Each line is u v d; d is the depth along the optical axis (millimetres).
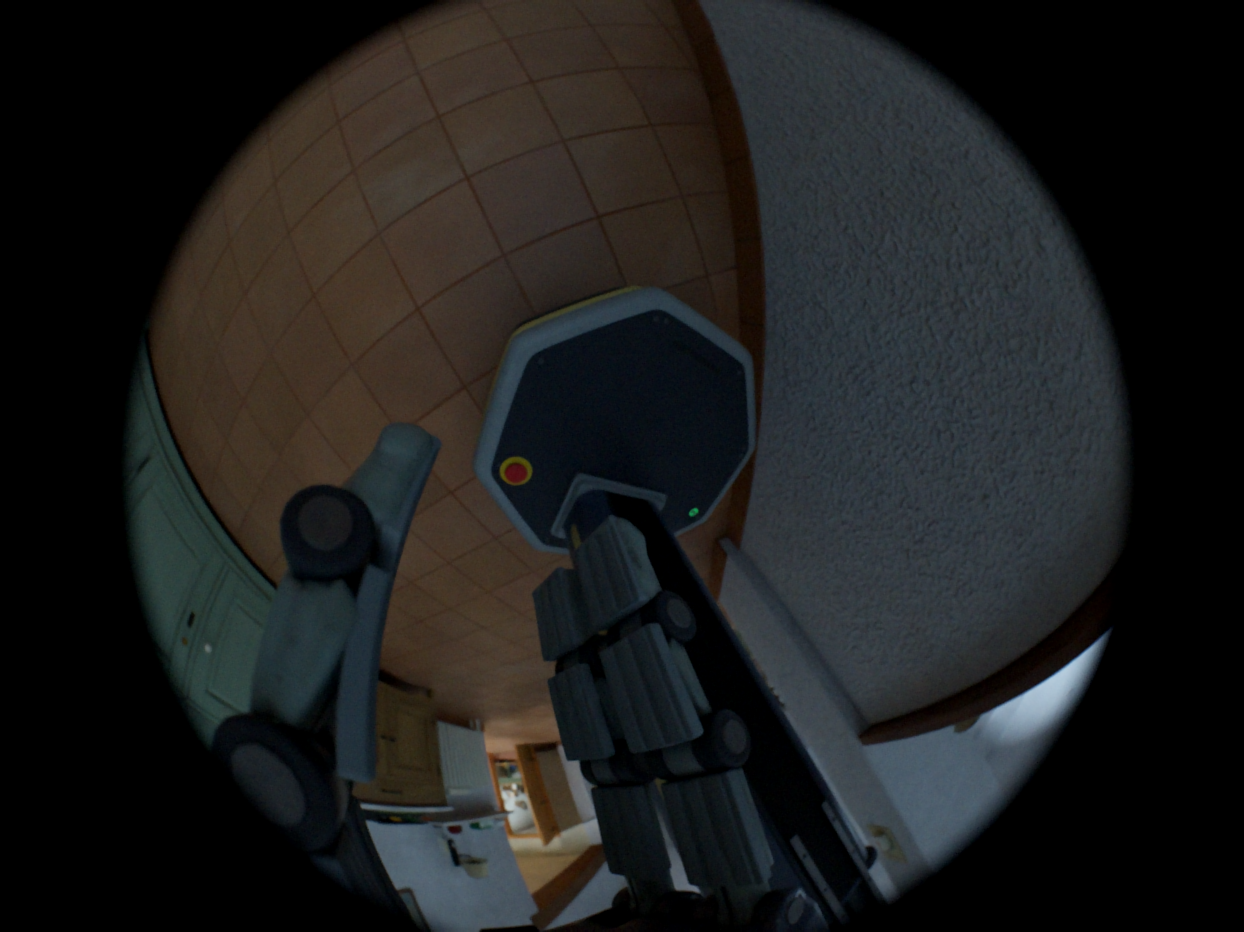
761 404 714
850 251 296
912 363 284
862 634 494
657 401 420
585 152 338
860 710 472
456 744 1383
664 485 517
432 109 155
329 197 174
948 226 116
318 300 295
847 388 434
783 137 241
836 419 486
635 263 513
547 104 239
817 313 432
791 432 635
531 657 1270
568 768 3306
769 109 207
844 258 315
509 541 804
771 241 442
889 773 263
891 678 382
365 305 360
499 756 4481
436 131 201
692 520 600
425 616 871
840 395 457
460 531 728
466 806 972
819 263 369
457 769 1165
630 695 53
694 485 543
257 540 423
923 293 214
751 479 862
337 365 389
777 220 396
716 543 1129
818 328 446
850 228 269
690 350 389
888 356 324
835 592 589
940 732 260
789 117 194
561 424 391
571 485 444
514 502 433
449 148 242
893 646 391
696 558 1180
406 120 147
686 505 567
